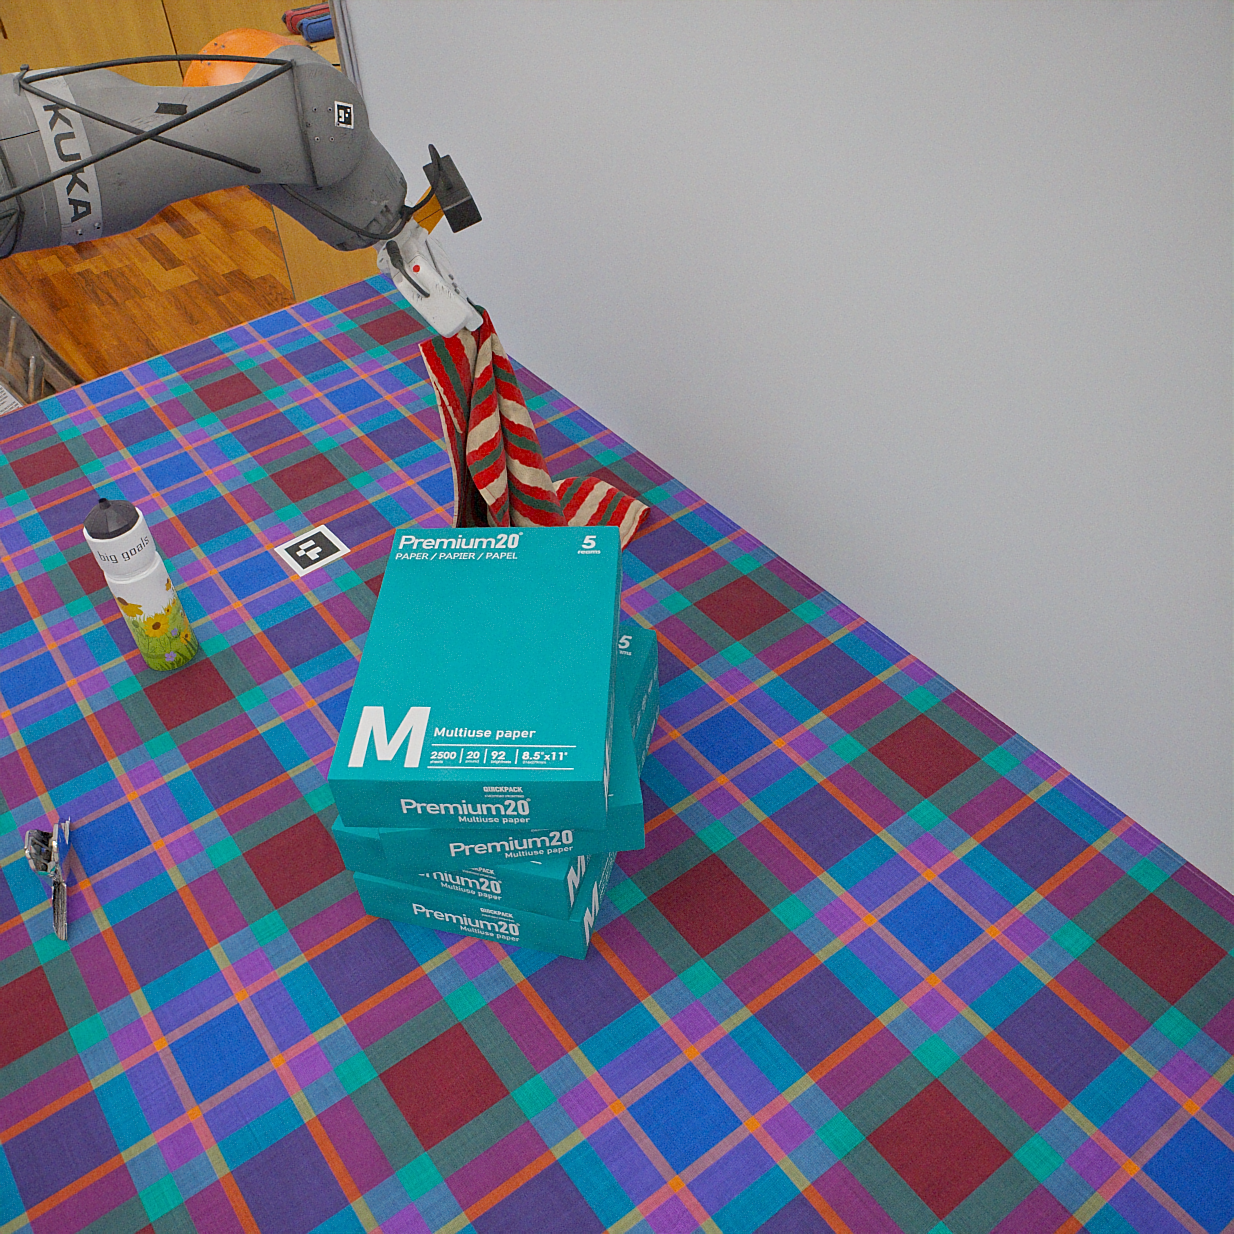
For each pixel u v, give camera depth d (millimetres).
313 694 1301
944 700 1244
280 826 1171
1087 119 835
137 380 1809
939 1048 967
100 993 1045
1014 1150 902
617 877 1107
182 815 1188
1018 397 1007
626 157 1319
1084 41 809
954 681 1254
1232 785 998
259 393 1760
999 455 1055
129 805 1201
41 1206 909
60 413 1754
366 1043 998
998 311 982
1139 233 842
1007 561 1107
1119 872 1078
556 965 1043
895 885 1083
